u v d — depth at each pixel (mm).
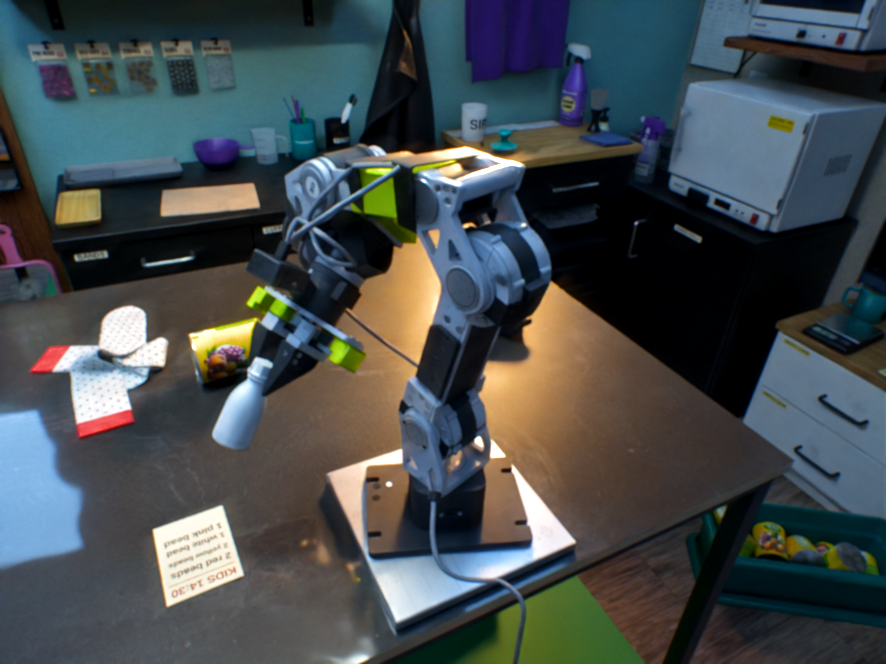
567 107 2054
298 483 747
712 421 870
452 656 1204
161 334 1014
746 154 1720
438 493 614
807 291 1945
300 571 644
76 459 770
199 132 1684
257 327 637
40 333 1006
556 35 1908
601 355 1002
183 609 604
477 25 1784
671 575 1638
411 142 1843
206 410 856
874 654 1474
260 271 566
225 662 562
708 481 771
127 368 912
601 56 2134
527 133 1983
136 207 1401
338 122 1784
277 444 803
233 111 1695
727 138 1763
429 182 464
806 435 1805
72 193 1428
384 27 1761
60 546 662
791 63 1956
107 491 728
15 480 738
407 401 626
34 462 764
